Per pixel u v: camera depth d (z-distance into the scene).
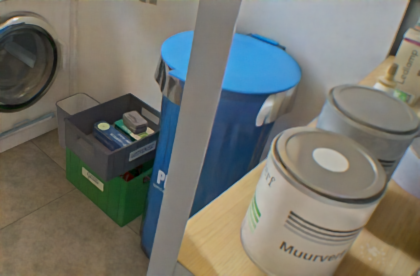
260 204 0.383
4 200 1.673
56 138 2.028
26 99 1.803
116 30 1.625
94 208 1.649
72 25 1.810
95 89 1.888
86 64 1.872
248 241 0.408
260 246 0.389
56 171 1.828
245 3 1.138
